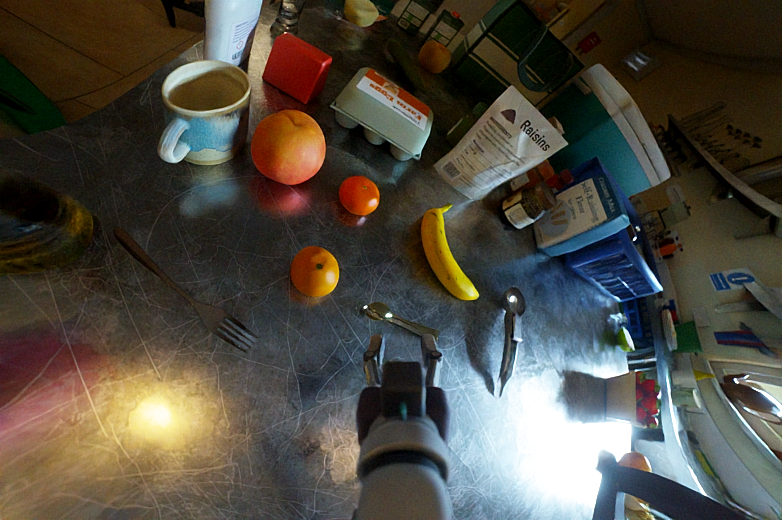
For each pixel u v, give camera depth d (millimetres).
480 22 621
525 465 323
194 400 175
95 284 155
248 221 253
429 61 564
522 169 396
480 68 666
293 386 222
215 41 237
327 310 265
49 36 836
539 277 510
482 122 354
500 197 539
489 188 444
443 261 333
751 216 1193
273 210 271
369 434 114
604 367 557
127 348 158
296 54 293
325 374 241
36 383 123
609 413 487
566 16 2608
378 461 100
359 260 306
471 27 2286
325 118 359
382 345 226
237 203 252
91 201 168
